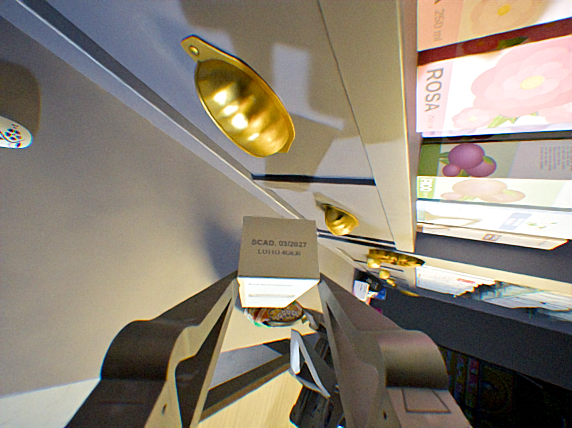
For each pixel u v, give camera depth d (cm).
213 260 31.9
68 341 19.5
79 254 19.4
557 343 179.5
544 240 32.0
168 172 25.1
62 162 17.9
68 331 19.4
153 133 23.3
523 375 470.5
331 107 15.4
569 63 11.8
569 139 20.9
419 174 26.0
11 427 53.7
